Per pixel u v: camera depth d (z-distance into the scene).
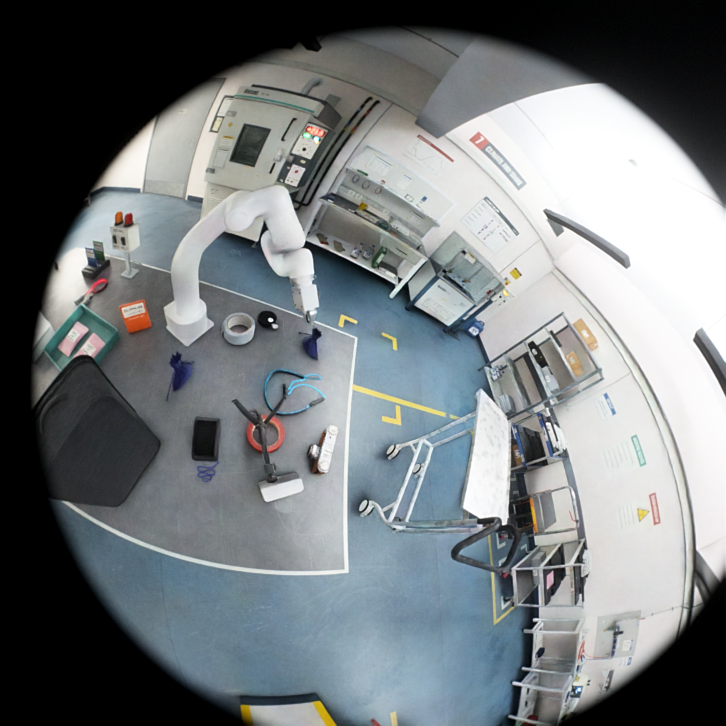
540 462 2.310
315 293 0.578
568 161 0.919
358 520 1.294
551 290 3.085
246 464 0.436
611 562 1.217
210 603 0.447
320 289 2.184
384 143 1.478
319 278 2.268
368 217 1.985
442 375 2.822
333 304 2.196
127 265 0.253
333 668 0.526
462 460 2.251
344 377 0.770
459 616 1.198
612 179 0.638
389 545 1.312
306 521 0.459
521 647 1.169
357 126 1.192
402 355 2.495
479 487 0.838
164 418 0.326
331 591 0.909
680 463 0.951
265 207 0.290
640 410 1.594
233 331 0.559
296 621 0.668
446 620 1.125
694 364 0.906
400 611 1.029
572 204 1.653
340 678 0.481
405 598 1.115
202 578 0.513
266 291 1.697
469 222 2.519
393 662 0.710
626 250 1.314
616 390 1.938
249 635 0.449
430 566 1.380
